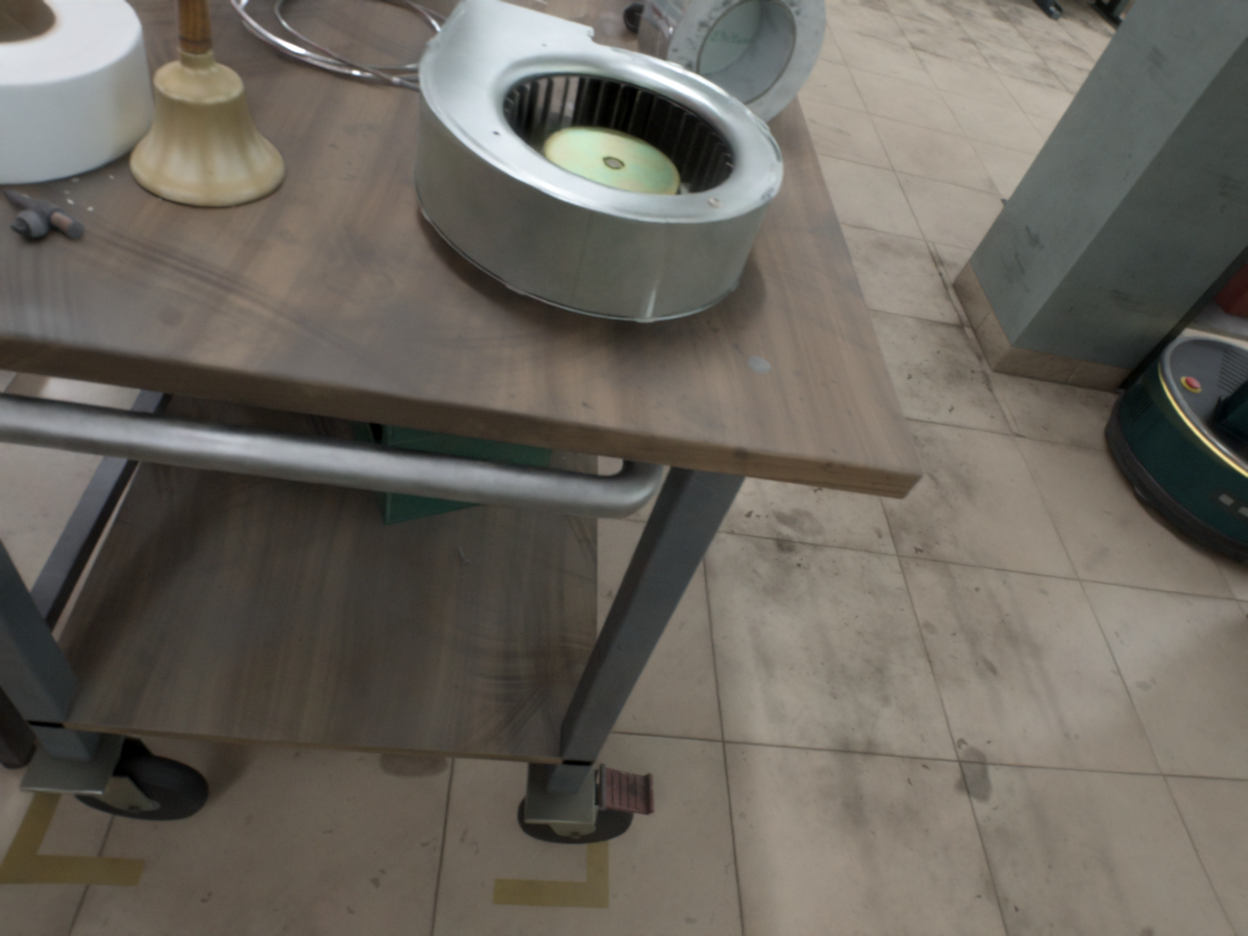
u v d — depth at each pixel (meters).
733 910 1.109
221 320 0.403
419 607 0.949
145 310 0.395
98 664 0.822
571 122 0.571
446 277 0.466
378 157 0.527
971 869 1.228
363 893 1.015
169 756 1.060
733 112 0.512
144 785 0.911
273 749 1.097
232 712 0.825
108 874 0.958
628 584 0.662
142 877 0.966
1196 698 1.556
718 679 1.329
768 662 1.374
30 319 0.374
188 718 0.811
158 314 0.395
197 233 0.439
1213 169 1.690
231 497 0.984
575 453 1.165
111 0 0.470
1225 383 1.855
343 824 1.060
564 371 0.440
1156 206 1.755
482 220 0.433
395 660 0.901
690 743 1.247
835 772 1.276
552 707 0.910
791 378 0.484
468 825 1.096
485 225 0.434
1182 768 1.442
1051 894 1.232
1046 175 2.002
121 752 0.917
